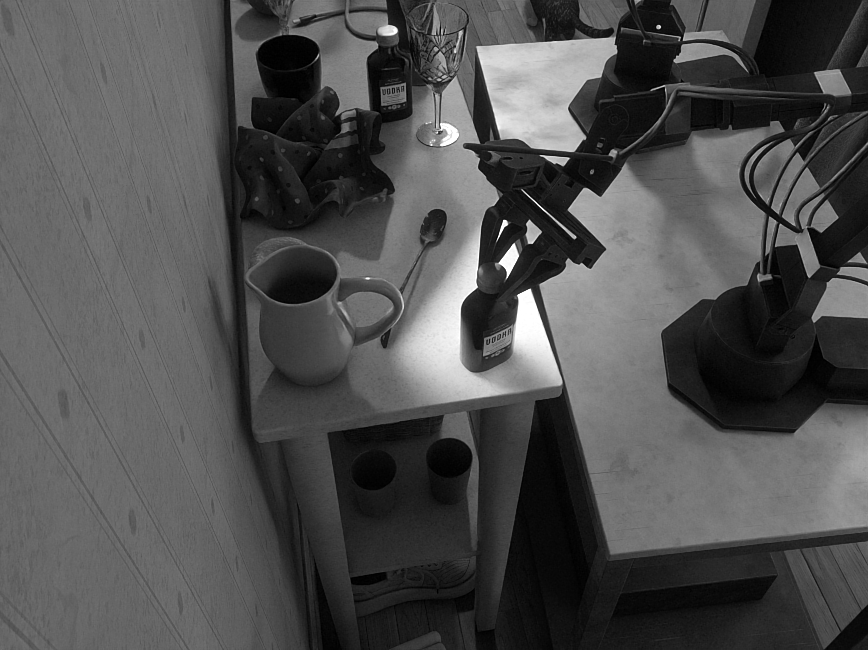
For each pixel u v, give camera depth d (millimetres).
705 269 1198
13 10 383
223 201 1107
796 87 781
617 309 1150
